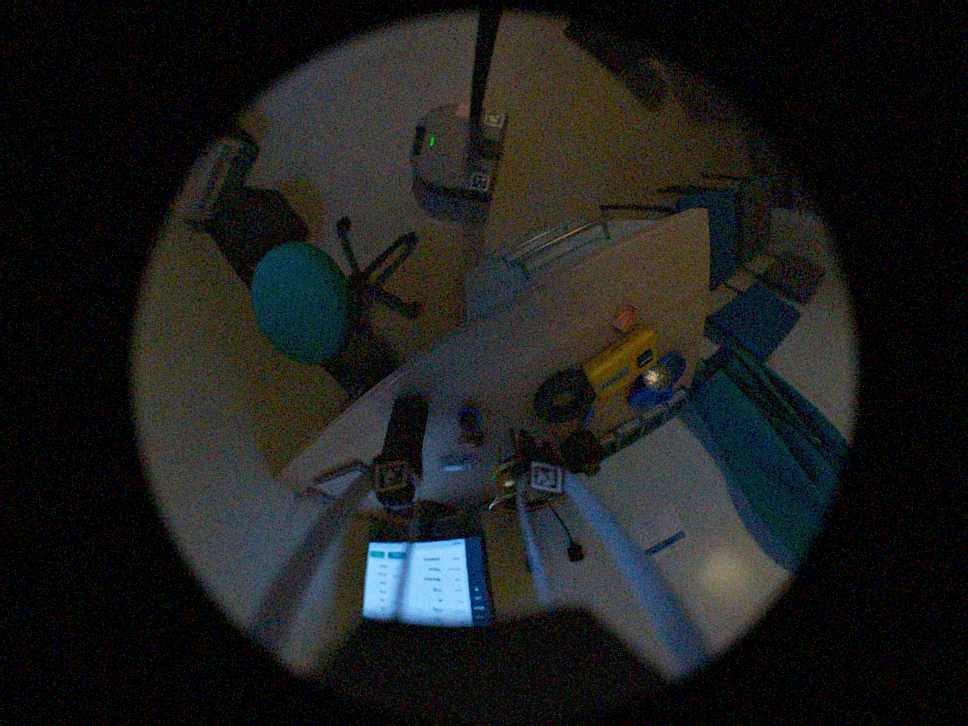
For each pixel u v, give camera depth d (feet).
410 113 1.144
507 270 1.319
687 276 0.630
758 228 1.007
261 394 1.596
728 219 1.059
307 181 1.326
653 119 1.109
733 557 0.436
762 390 0.709
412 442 0.372
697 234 0.503
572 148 1.655
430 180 1.505
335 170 1.384
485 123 1.156
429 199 1.975
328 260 1.006
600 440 1.280
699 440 1.187
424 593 1.029
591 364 0.800
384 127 1.196
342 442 0.958
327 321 1.193
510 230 2.388
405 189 1.826
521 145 1.635
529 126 1.450
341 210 1.764
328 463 1.093
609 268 0.598
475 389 0.845
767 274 1.118
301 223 1.599
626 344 0.737
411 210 2.019
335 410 2.495
